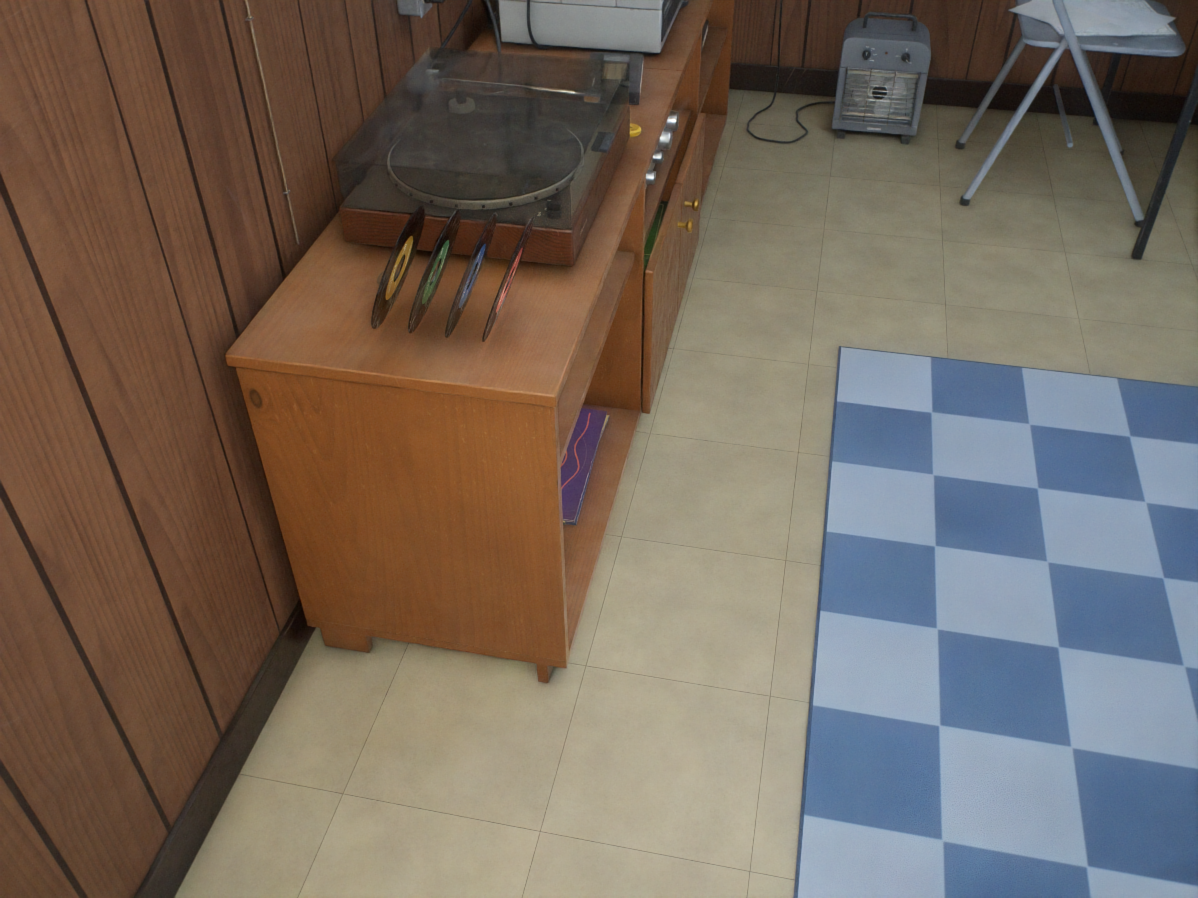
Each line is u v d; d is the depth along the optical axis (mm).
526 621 1694
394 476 1547
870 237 2880
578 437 2130
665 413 2332
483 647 1759
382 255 1638
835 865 1553
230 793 1652
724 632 1880
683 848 1580
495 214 1409
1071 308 2623
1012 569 1978
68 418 1186
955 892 1521
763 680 1804
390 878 1549
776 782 1660
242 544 1613
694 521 2085
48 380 1146
